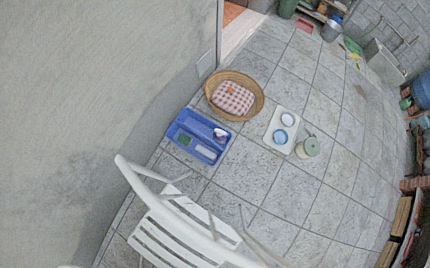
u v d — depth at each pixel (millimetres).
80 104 356
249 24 1564
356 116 1238
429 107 945
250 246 254
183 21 598
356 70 1475
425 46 655
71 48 240
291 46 1482
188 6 555
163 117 942
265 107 1206
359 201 957
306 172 1049
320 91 1302
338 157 1092
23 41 94
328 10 1605
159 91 758
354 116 1238
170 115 1018
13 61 88
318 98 1271
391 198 938
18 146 155
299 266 786
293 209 955
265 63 1362
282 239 876
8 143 118
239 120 1106
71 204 418
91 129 444
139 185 161
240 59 1361
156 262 455
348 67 1472
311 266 777
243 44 1437
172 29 572
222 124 1146
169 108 955
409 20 668
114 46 375
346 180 1025
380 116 1270
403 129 1247
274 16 1675
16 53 88
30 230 160
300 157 1057
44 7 102
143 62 541
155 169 1012
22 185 166
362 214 910
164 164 1028
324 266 764
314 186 1011
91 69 339
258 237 884
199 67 1003
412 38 807
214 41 988
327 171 1051
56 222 321
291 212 947
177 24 578
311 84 1320
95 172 542
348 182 1019
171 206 550
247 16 1625
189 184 994
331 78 1371
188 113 1116
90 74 345
